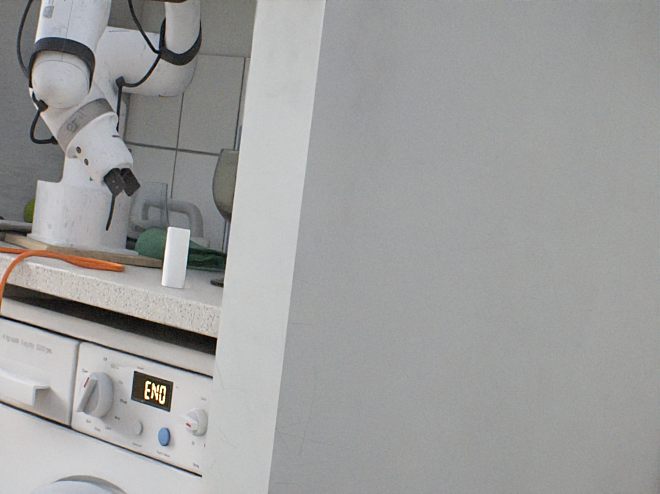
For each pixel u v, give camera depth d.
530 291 1.909
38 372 2.134
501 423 1.895
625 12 1.989
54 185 2.350
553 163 1.916
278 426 1.645
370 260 1.715
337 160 1.667
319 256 1.662
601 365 2.024
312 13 1.645
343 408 1.708
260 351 1.664
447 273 1.802
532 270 1.907
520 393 1.914
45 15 2.013
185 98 2.909
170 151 2.928
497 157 1.843
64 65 1.992
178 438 1.929
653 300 2.091
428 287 1.782
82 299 2.001
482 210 1.834
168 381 1.947
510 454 1.913
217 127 2.844
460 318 1.825
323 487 1.699
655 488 2.139
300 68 1.652
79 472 2.065
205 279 2.287
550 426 1.962
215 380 1.709
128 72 2.354
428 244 1.776
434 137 1.766
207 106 2.866
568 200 1.943
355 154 1.684
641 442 2.104
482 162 1.826
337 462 1.710
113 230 2.356
